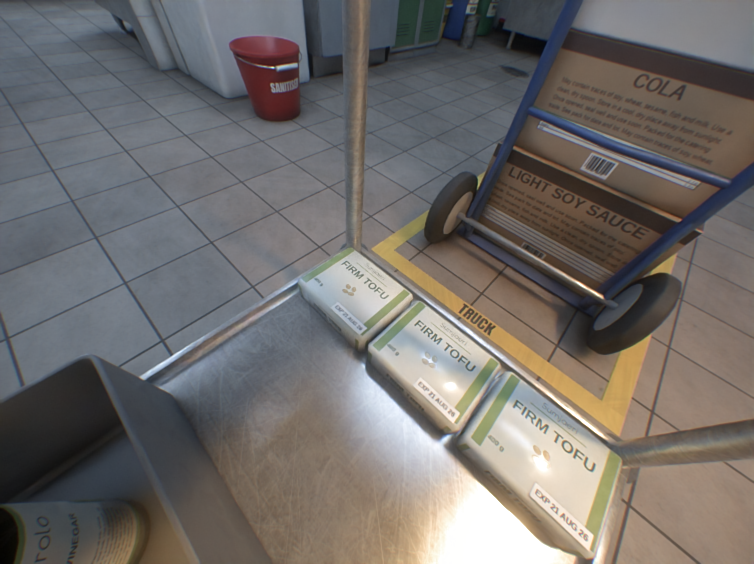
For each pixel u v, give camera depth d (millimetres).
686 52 400
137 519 227
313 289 363
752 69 371
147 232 713
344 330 346
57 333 533
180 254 678
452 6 2098
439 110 1386
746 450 196
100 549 188
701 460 225
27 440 222
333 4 1297
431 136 1198
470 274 721
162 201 791
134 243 687
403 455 296
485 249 773
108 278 618
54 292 585
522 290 703
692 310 712
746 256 871
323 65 1516
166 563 230
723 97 401
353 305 354
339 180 932
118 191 800
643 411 539
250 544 221
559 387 553
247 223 766
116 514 211
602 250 606
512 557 254
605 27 439
